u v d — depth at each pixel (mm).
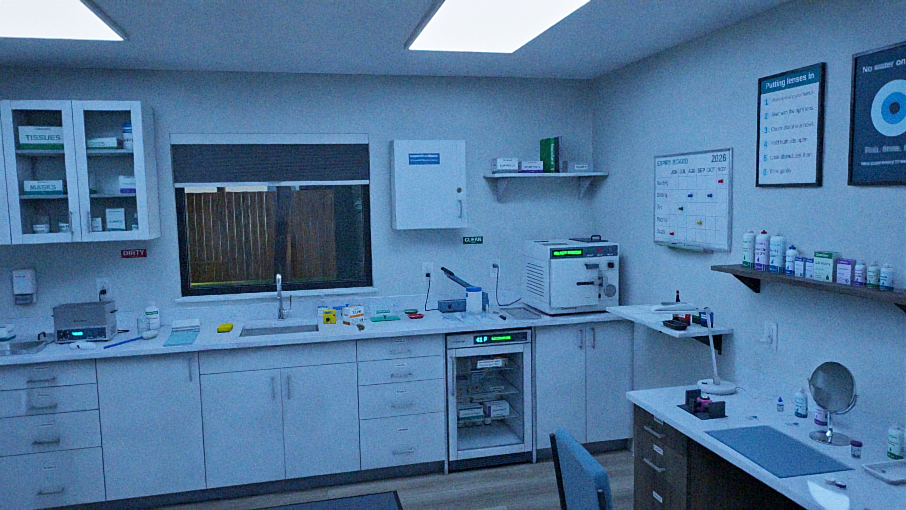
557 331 3927
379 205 4205
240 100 3948
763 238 2739
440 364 3770
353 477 3783
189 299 3954
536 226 4475
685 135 3432
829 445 2291
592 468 1929
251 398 3532
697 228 3343
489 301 4421
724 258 3161
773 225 2825
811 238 2619
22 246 3738
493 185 4376
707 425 2509
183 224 4010
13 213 3420
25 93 3674
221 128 3937
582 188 4460
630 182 4018
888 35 2243
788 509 2705
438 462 3900
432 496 3589
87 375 3326
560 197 4498
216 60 3605
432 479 3802
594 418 4039
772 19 2778
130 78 3794
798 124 2642
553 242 4165
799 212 2676
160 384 3414
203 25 2868
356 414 3678
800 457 2191
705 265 3311
